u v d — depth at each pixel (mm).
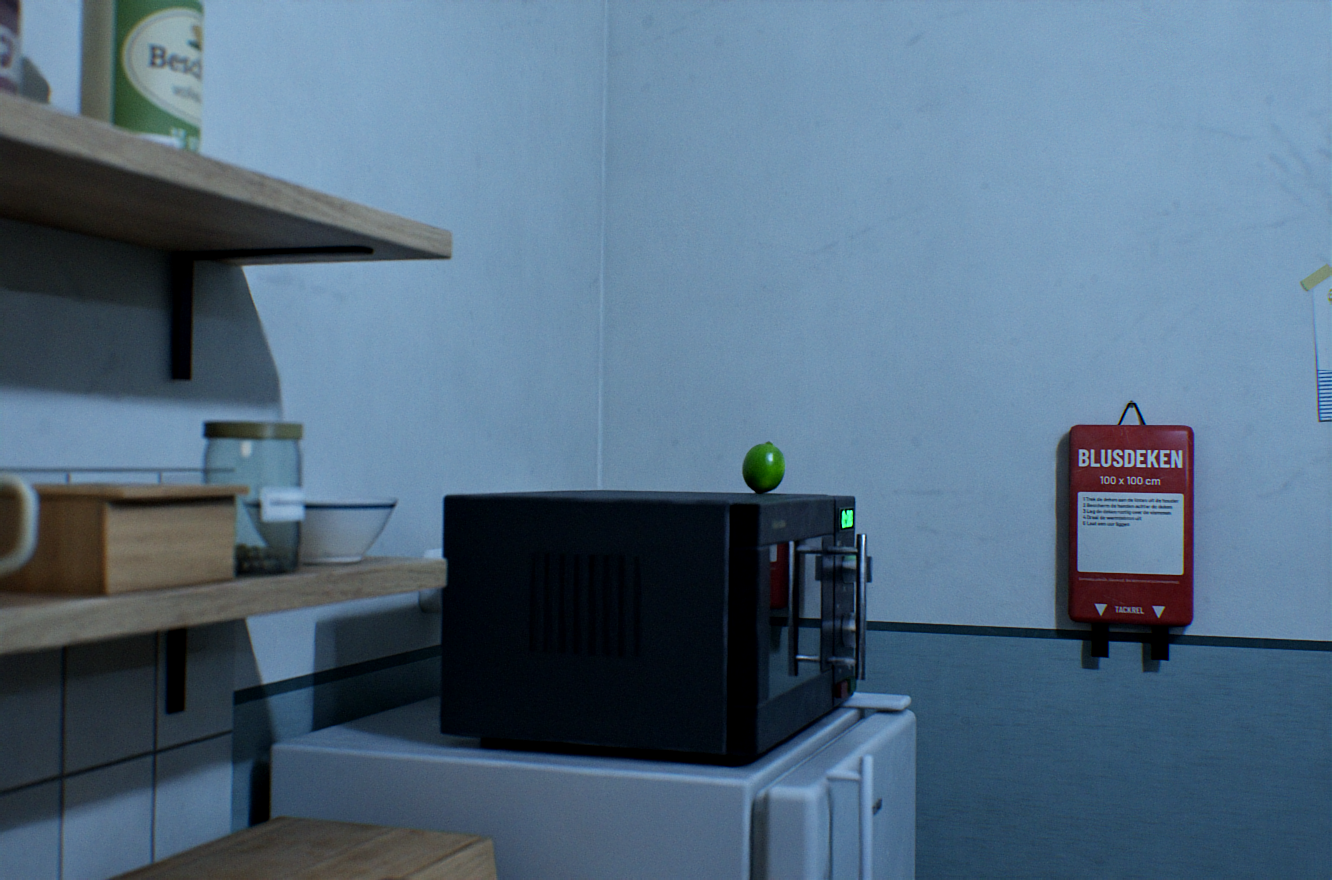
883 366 2559
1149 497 2386
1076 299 2469
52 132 1059
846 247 2583
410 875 1421
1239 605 2383
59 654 1431
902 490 2544
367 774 1670
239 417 1710
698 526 1618
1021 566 2483
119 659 1509
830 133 2596
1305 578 2356
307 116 1835
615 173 2710
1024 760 2474
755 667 1595
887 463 2553
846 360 2578
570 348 2586
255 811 1741
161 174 1169
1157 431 2386
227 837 1546
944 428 2526
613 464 2697
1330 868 2335
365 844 1526
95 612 1102
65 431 1450
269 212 1320
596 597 1650
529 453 2433
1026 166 2498
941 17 2545
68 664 1442
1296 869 2349
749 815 1547
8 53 1058
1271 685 2366
